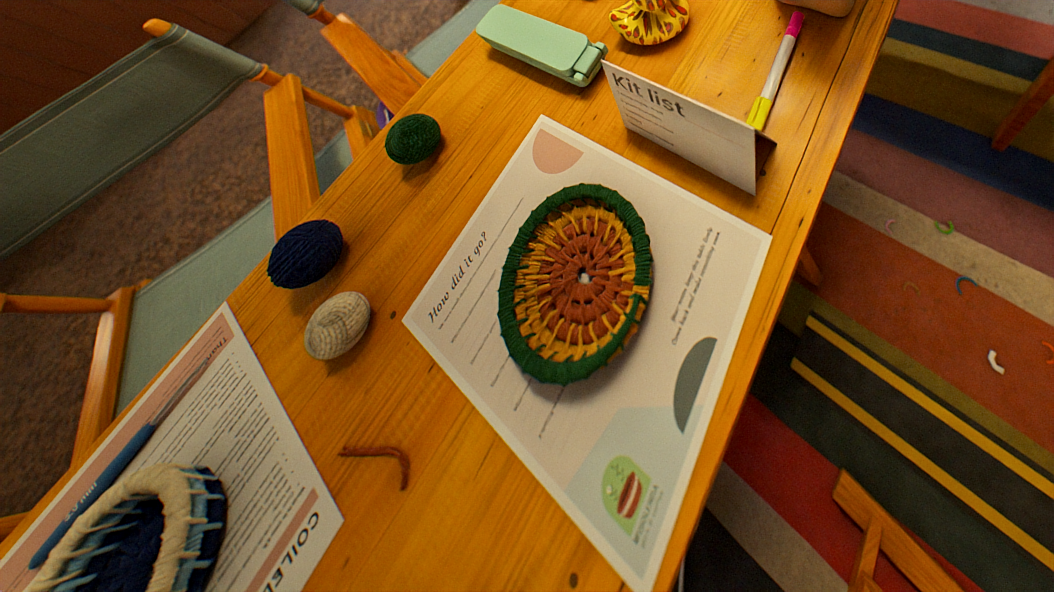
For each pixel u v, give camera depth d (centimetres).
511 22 52.6
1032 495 66.7
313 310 40.9
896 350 81.7
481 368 34.0
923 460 72.1
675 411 29.2
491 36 52.0
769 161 37.8
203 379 39.6
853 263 91.8
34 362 133.2
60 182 69.1
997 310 81.3
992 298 82.5
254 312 42.4
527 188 42.4
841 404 79.0
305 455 33.6
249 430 35.9
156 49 68.9
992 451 70.7
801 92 40.9
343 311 36.2
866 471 73.5
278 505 32.1
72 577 30.1
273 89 81.2
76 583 30.1
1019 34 112.0
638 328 32.7
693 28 49.2
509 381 32.9
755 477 76.6
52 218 70.4
